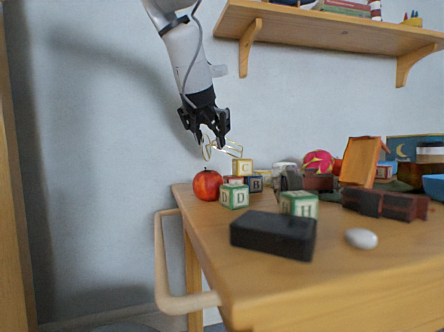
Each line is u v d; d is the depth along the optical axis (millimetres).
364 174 366
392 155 744
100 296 664
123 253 670
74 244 631
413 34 694
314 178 443
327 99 809
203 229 286
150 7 356
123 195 654
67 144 603
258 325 190
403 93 902
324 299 168
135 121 644
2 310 454
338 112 827
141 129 650
